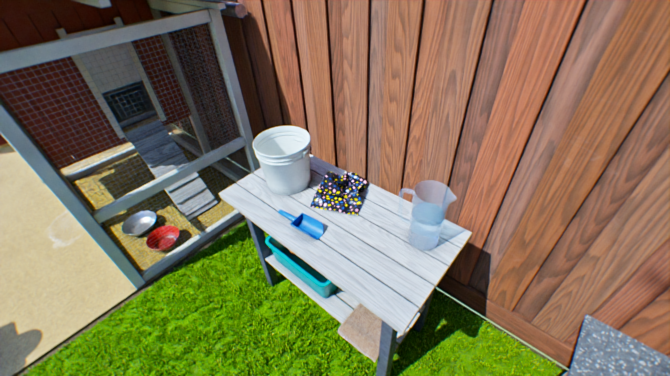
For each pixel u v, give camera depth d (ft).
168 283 6.423
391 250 3.709
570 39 2.834
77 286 6.491
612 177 3.172
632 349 3.073
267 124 7.283
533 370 4.844
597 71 2.770
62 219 8.104
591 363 2.998
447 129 4.097
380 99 4.649
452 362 4.993
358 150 5.499
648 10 2.382
